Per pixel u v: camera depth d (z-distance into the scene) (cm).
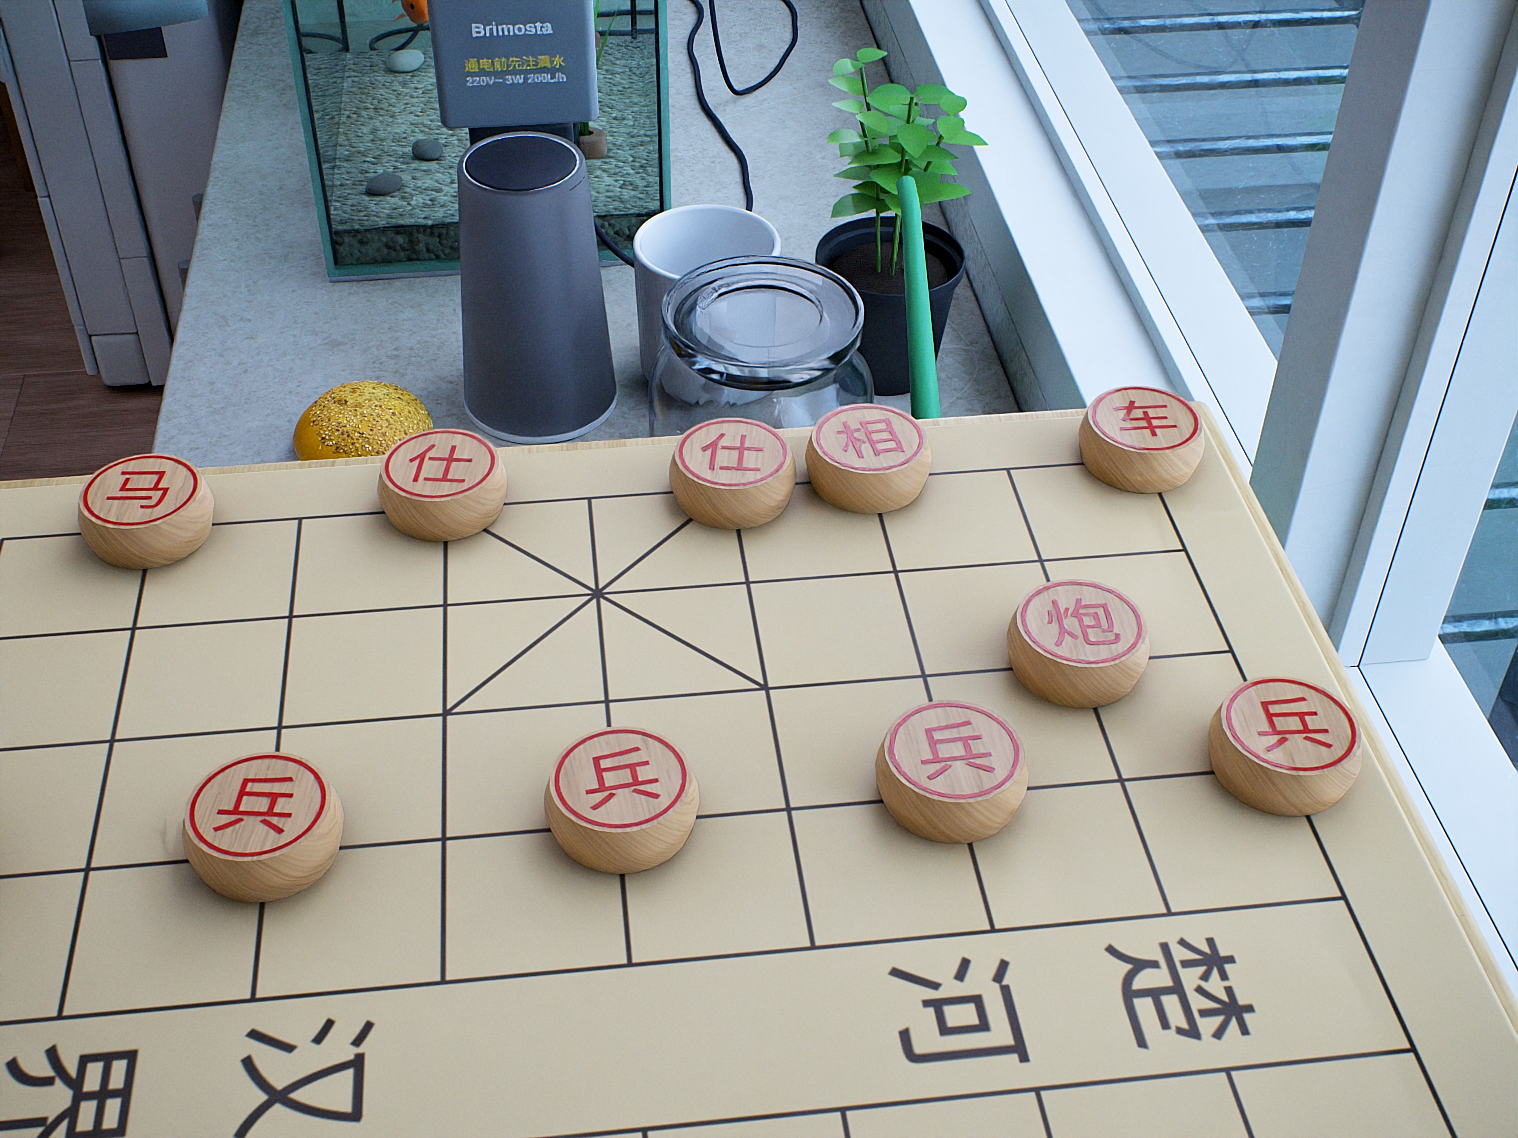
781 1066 39.2
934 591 50.6
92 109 161.9
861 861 43.4
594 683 47.9
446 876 43.0
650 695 47.5
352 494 53.7
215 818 42.3
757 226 105.0
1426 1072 39.1
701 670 48.2
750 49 141.2
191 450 102.8
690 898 42.6
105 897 42.5
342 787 45.1
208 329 111.9
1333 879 43.1
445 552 51.8
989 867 43.3
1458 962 41.3
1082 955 41.4
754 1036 39.7
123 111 162.9
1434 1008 40.4
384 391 101.1
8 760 45.7
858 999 40.5
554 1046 39.5
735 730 46.6
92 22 128.5
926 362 91.7
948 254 105.9
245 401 106.3
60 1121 38.0
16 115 161.6
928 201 100.7
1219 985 40.8
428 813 44.5
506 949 41.4
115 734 46.4
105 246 171.0
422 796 44.9
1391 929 42.0
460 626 49.5
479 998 40.4
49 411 180.6
